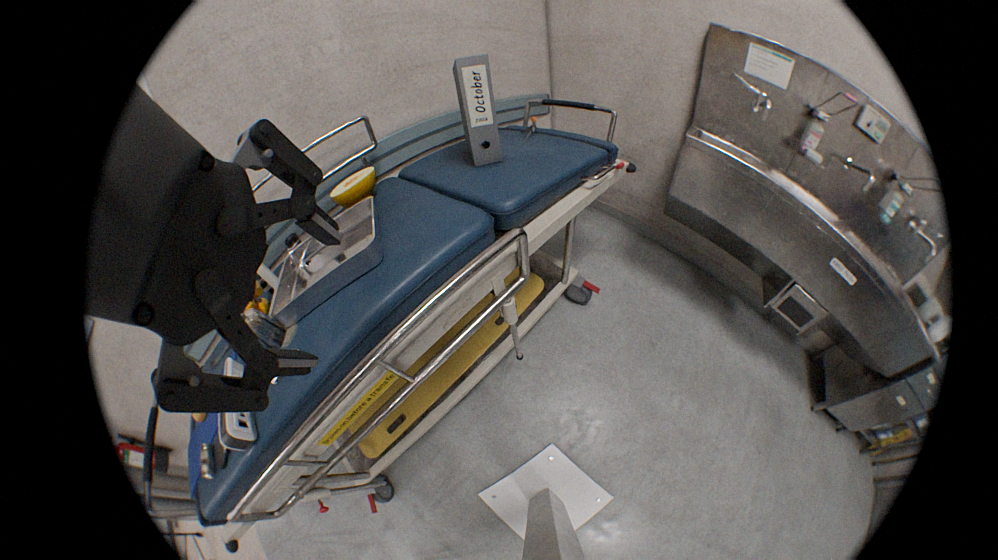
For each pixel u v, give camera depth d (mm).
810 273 319
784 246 387
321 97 337
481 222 386
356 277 320
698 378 812
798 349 676
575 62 820
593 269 1293
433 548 424
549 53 845
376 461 549
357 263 305
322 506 189
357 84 402
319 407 191
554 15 588
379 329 302
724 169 449
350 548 322
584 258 1351
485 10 443
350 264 296
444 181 508
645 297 1143
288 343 250
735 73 292
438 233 371
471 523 528
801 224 294
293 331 265
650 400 807
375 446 585
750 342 839
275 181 371
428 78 580
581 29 607
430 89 625
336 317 279
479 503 595
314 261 382
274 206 56
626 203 1406
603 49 658
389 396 723
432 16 359
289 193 440
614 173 645
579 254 1374
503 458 731
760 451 444
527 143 648
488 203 425
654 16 345
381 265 339
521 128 814
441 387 751
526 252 412
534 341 1059
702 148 462
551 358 1000
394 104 566
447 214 405
